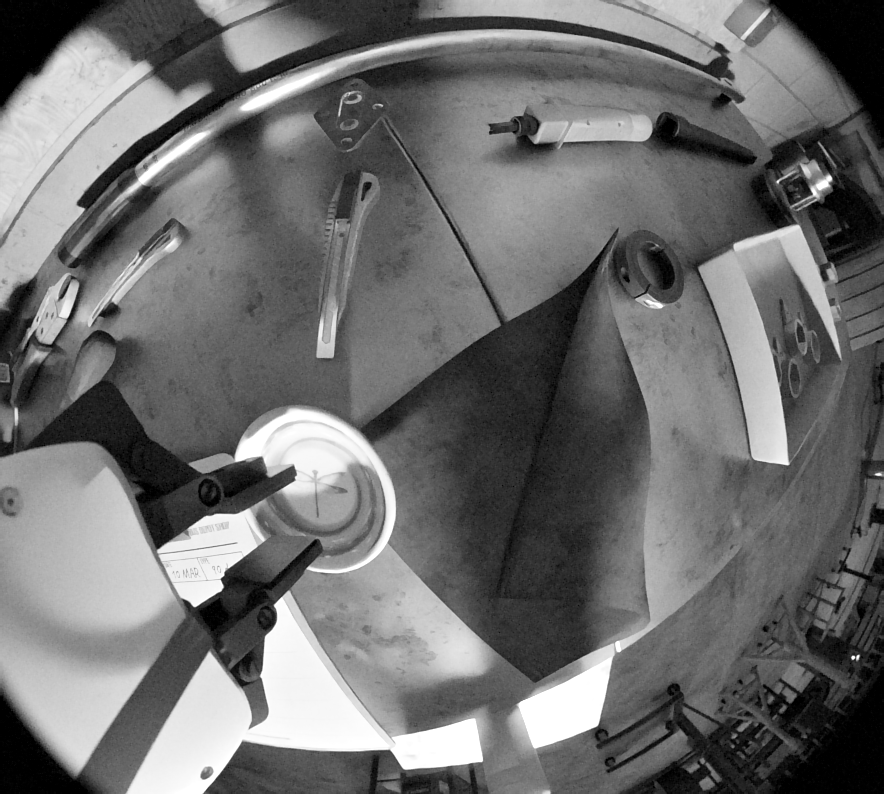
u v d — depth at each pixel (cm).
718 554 18.3
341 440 14.9
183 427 16.4
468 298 17.4
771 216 19.5
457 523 17.0
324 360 16.9
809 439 19.5
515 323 17.3
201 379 16.5
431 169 17.5
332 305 16.1
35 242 11.8
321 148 17.1
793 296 19.4
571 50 16.1
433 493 17.0
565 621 17.0
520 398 17.2
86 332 15.8
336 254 16.2
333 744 15.8
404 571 17.0
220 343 16.6
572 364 15.6
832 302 17.5
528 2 13.5
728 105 21.0
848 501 132.0
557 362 17.3
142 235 16.2
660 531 17.9
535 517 16.3
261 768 95.7
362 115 13.8
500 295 17.5
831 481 125.9
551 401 17.2
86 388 14.0
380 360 17.1
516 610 17.0
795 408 18.4
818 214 109.1
